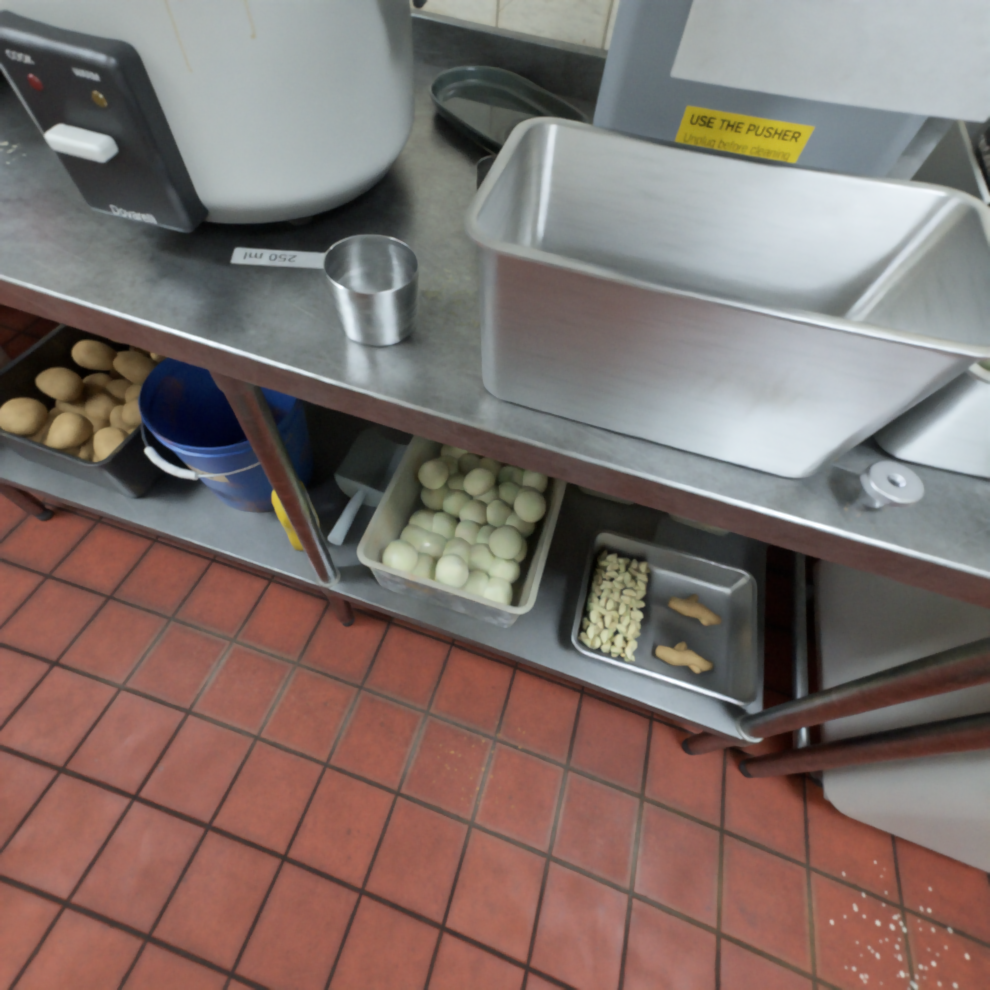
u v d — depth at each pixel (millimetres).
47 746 1092
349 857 1015
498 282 346
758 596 1069
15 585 1264
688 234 431
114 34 395
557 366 393
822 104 417
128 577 1287
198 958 937
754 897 1023
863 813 959
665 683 964
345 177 518
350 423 1250
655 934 984
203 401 1078
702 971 963
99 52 387
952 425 393
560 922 983
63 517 1363
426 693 1178
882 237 397
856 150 432
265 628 1237
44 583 1269
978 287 332
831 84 257
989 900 1053
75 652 1190
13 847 1007
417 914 979
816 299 441
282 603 1271
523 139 392
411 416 455
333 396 469
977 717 654
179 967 930
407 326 476
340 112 477
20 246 519
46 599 1249
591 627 966
